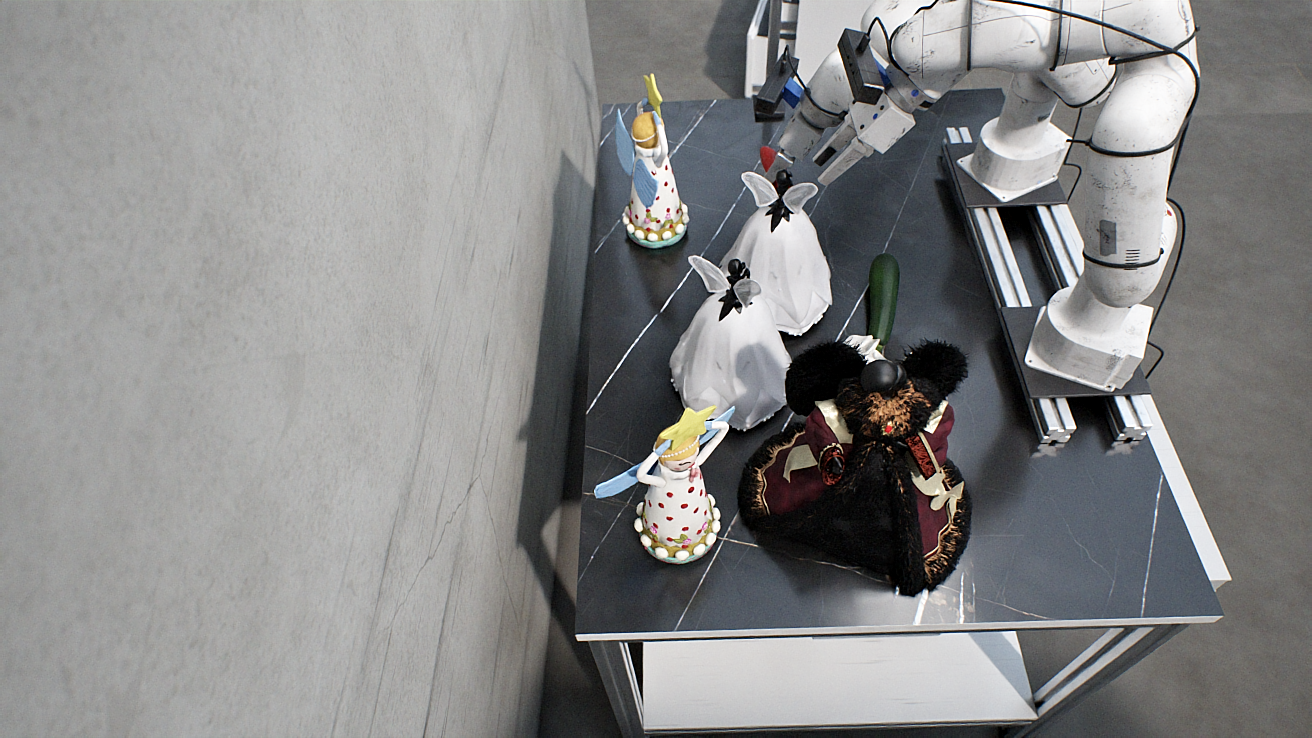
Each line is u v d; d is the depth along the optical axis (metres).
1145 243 0.924
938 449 0.977
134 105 0.520
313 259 0.758
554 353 1.989
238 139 0.637
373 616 0.888
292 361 0.718
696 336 1.186
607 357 1.336
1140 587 1.079
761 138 1.650
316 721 0.755
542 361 1.839
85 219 0.478
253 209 0.657
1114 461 1.190
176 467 0.558
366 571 0.870
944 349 0.950
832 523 1.061
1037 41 0.904
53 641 0.451
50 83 0.453
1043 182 1.466
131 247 0.516
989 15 0.903
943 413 0.954
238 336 0.634
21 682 0.430
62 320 0.460
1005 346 1.320
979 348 1.319
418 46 1.047
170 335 0.553
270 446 0.680
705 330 1.154
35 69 0.443
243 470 0.640
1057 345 1.195
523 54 1.671
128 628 0.510
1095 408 1.245
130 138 0.516
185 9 0.573
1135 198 0.887
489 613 1.366
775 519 1.099
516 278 1.589
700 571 1.114
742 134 1.659
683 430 0.922
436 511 1.100
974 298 1.382
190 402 0.574
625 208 1.496
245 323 0.644
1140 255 0.936
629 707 1.403
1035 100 1.331
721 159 1.616
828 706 1.539
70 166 0.467
